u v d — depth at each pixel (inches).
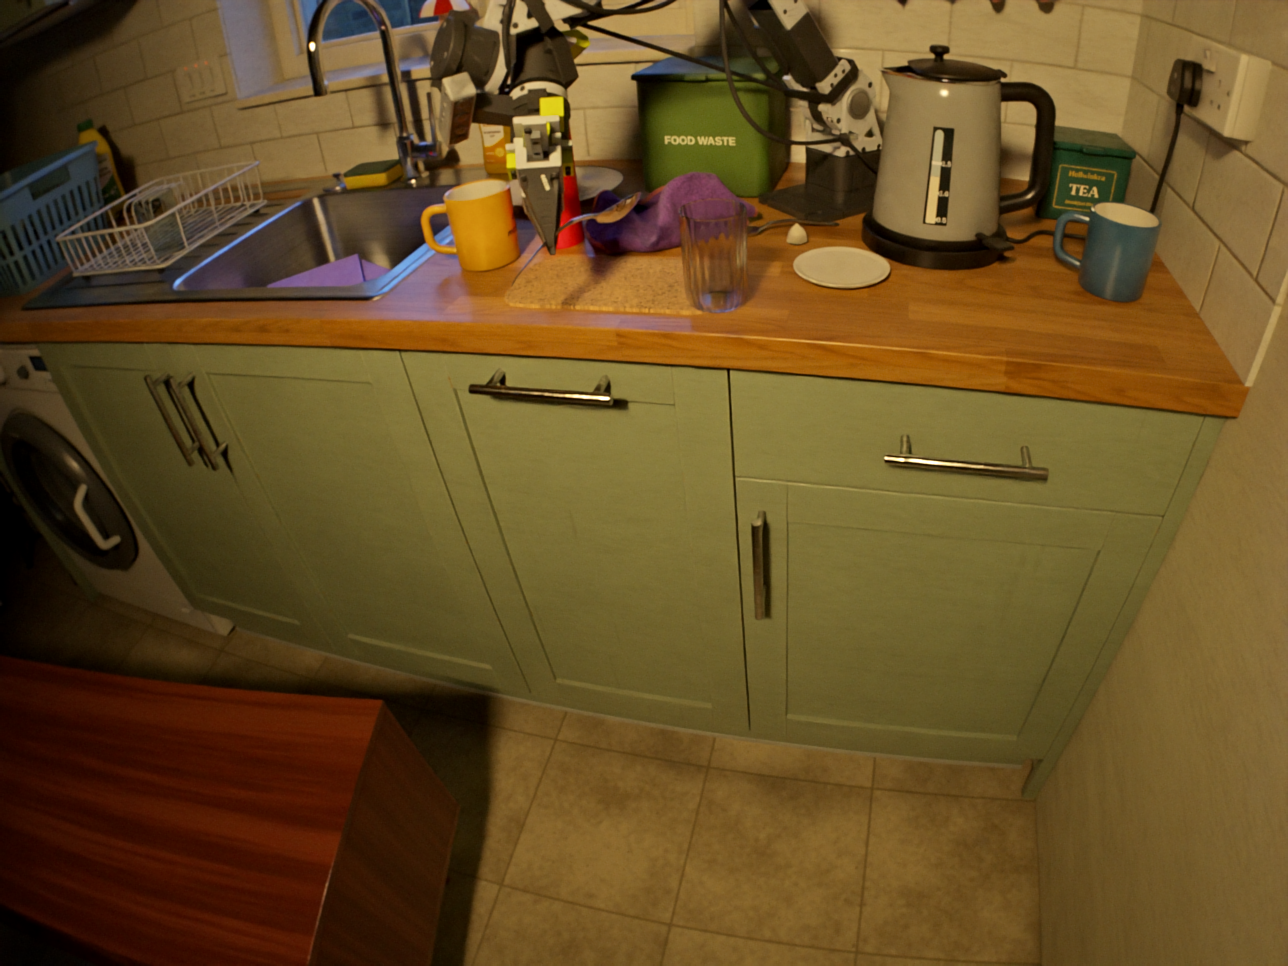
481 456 34.99
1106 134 37.35
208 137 48.60
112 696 31.17
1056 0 36.62
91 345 34.40
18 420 41.42
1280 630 21.32
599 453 33.63
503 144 43.94
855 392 29.08
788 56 32.72
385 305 30.35
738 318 28.43
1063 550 33.13
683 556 37.21
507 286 31.28
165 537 46.83
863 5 38.79
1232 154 25.92
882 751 50.98
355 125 47.25
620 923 41.59
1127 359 26.32
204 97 45.87
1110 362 26.12
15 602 57.92
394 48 40.10
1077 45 38.05
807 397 29.58
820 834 46.80
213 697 32.14
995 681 40.19
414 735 51.76
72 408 38.75
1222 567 26.29
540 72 24.45
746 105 36.29
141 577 54.14
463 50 22.32
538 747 51.69
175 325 31.22
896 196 31.58
